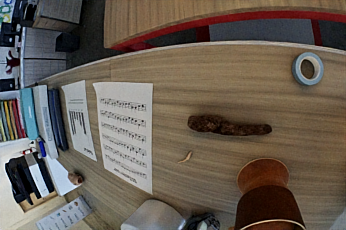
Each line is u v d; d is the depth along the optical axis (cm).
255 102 19.7
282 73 17.0
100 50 165.4
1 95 97.3
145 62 27.8
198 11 18.4
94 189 52.9
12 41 123.4
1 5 169.1
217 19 20.0
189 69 23.8
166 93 26.7
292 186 18.0
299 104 16.4
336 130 13.5
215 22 21.2
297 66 14.7
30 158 102.1
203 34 90.4
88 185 55.6
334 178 13.8
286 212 9.4
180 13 19.7
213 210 26.3
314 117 15.4
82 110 43.2
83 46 185.4
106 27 27.9
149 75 27.8
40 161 102.2
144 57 27.7
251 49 18.5
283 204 10.5
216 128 21.0
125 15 24.8
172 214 29.8
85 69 39.0
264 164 19.2
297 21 53.0
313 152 15.9
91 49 175.3
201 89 23.5
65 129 56.0
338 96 12.8
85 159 50.0
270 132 19.2
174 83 25.6
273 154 19.4
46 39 160.6
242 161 22.1
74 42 181.7
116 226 256.5
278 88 17.7
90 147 45.0
